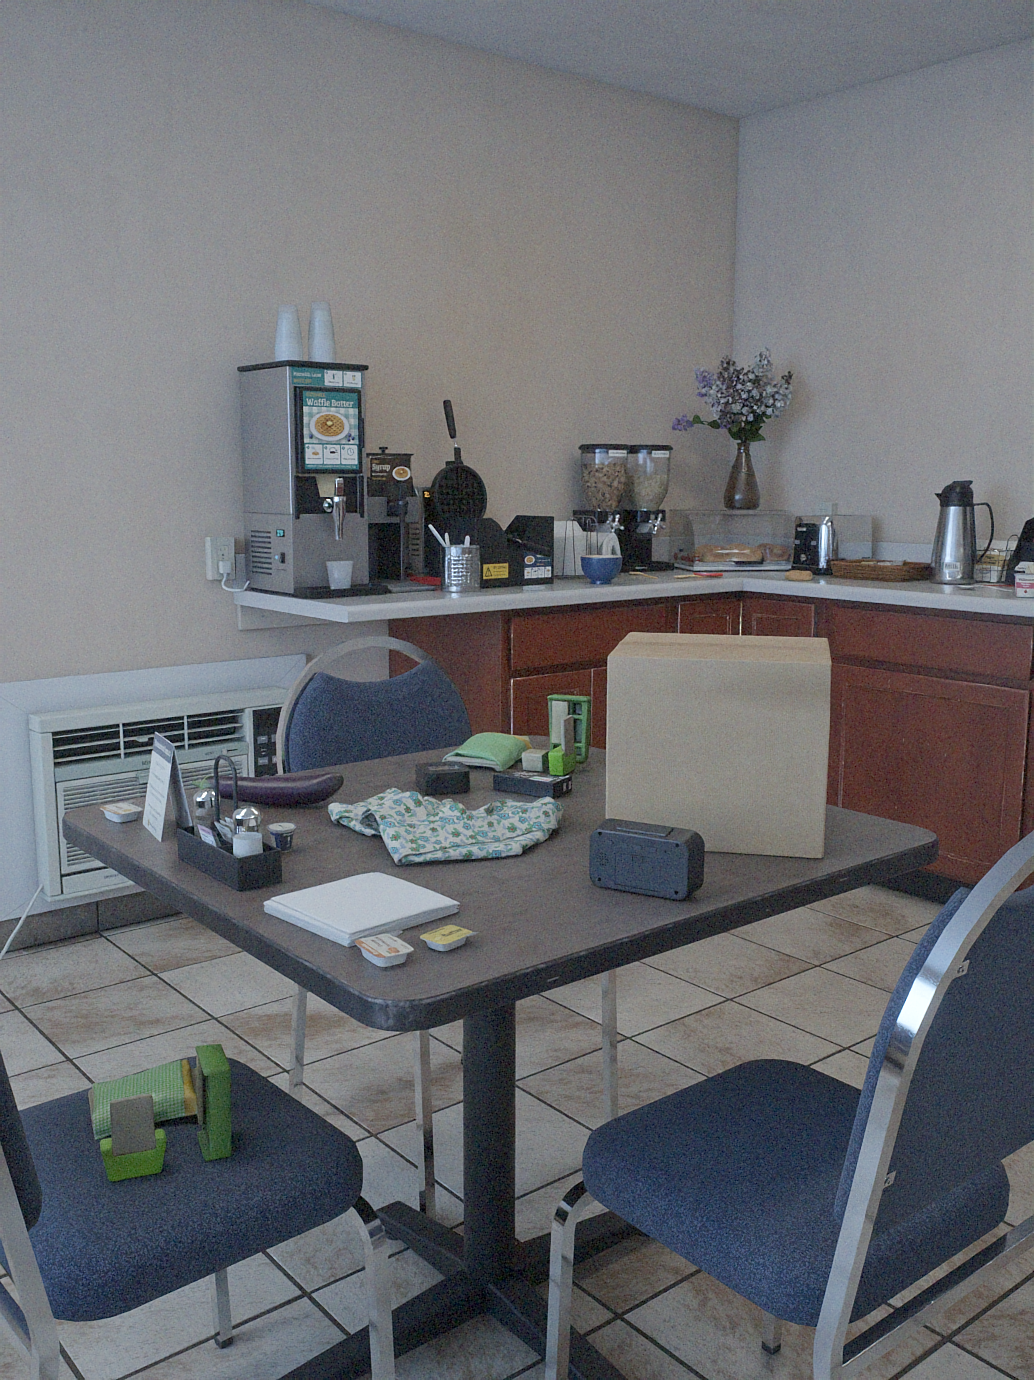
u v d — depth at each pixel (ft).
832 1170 4.574
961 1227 4.402
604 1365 5.573
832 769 12.594
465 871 5.054
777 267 14.854
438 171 12.517
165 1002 9.775
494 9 11.549
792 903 4.901
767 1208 4.339
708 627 13.058
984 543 12.838
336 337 12.036
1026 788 11.067
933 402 13.450
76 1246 4.133
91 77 10.316
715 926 4.625
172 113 10.773
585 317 13.952
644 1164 4.635
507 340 13.317
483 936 4.340
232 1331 6.017
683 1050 8.979
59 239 10.319
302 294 11.755
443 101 12.450
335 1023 9.405
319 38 11.536
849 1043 9.093
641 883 4.759
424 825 5.316
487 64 12.720
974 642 11.244
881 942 11.090
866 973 10.379
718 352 15.348
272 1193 4.469
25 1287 3.775
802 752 5.163
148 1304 6.210
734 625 13.272
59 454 10.539
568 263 13.703
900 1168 3.807
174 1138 4.784
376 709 7.798
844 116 13.946
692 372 15.111
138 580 11.108
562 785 6.247
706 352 15.218
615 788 5.359
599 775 6.686
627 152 14.031
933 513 13.582
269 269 11.515
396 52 12.053
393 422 12.558
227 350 11.358
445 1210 7.012
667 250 14.601
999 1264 4.437
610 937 4.334
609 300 14.141
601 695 12.182
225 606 11.665
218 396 11.360
